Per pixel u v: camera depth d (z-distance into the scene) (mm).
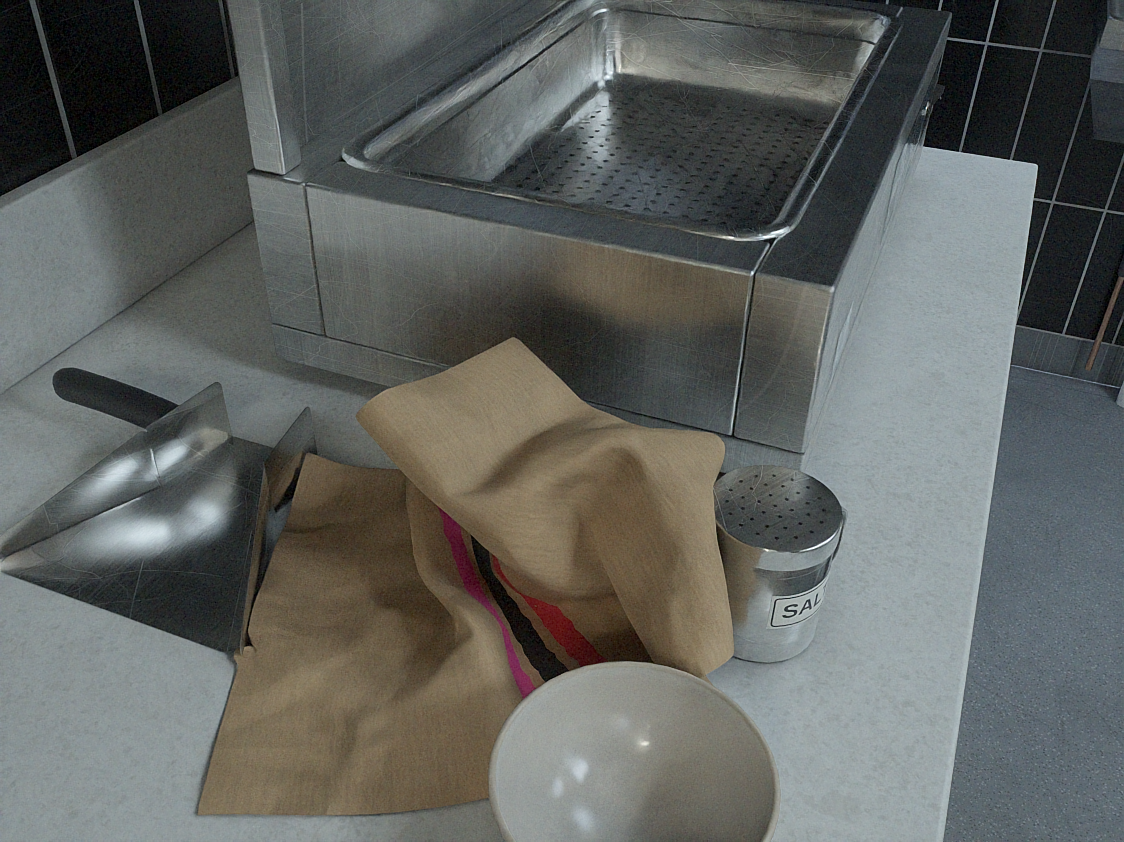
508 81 955
